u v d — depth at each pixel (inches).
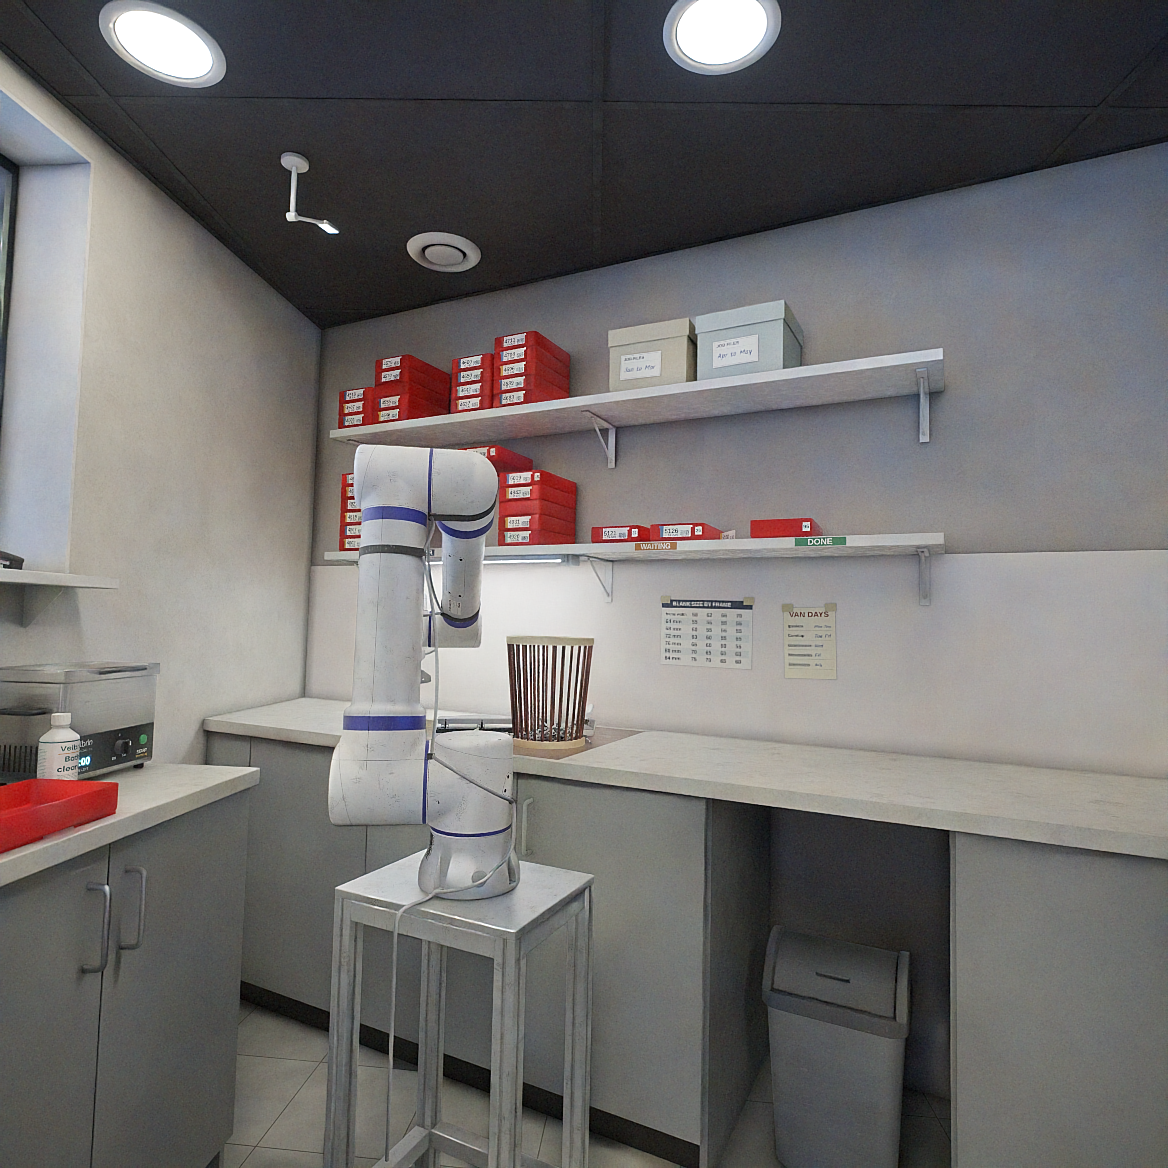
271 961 87.24
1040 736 73.98
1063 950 51.97
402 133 74.06
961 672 77.55
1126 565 71.61
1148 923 49.89
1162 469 71.03
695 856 64.53
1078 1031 51.29
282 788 88.15
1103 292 74.10
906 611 80.34
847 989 64.63
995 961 53.80
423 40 62.08
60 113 70.51
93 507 75.49
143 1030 51.47
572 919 57.25
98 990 47.22
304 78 66.80
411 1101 73.73
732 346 81.24
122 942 49.28
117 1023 48.95
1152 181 72.80
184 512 89.95
